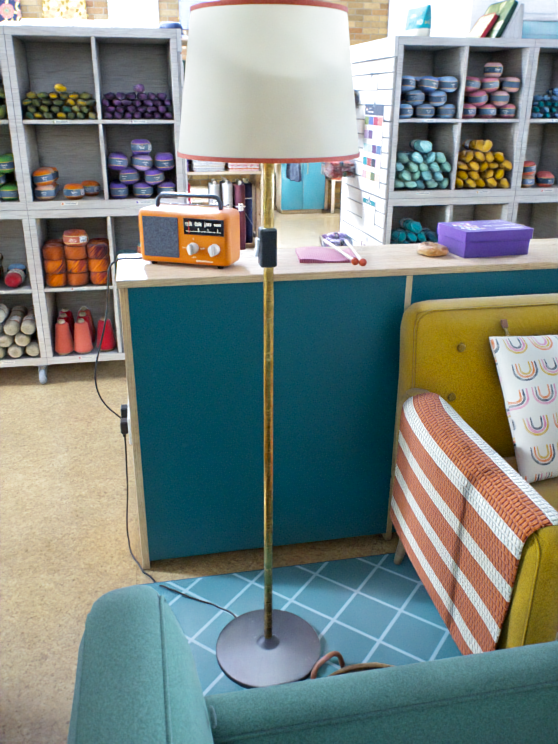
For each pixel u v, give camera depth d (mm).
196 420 1924
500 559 1340
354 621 1870
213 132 1154
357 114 3847
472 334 1828
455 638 1568
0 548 2173
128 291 1749
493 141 3773
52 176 3112
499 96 3445
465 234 1954
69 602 1942
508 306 1856
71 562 2109
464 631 1519
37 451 2769
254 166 5321
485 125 3847
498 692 921
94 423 3010
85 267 3283
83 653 700
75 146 3406
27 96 2952
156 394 1870
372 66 3556
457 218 4046
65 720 1574
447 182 3562
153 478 1966
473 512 1439
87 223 3555
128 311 1768
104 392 3326
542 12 6330
